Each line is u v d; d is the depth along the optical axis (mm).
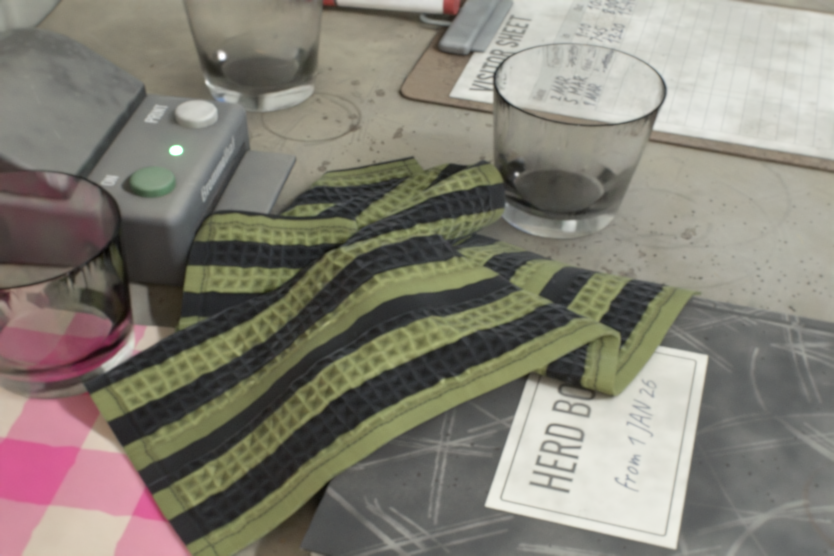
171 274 553
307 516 461
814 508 438
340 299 492
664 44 765
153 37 761
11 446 483
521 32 772
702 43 767
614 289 527
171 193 534
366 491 438
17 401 503
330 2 788
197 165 553
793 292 578
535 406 474
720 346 506
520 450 455
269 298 518
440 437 460
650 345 501
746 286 580
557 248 600
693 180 651
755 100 713
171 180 532
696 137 680
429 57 745
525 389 482
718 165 664
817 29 788
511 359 475
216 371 499
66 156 532
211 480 462
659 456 455
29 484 467
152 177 532
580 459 453
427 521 428
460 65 738
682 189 644
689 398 480
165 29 769
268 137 672
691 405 477
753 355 502
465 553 417
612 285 530
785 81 732
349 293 491
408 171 645
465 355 473
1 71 542
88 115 555
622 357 495
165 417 488
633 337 504
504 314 494
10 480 469
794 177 656
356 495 436
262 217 556
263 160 604
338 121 688
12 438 486
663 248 602
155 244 536
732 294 575
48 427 492
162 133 573
